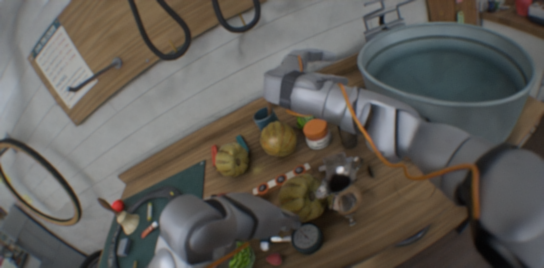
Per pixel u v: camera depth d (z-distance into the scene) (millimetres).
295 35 672
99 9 458
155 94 683
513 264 56
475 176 105
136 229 564
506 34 589
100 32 499
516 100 197
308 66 744
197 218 170
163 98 698
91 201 892
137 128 736
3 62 391
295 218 302
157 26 546
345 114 261
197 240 165
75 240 1078
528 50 489
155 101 697
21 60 432
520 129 270
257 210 240
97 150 742
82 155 735
